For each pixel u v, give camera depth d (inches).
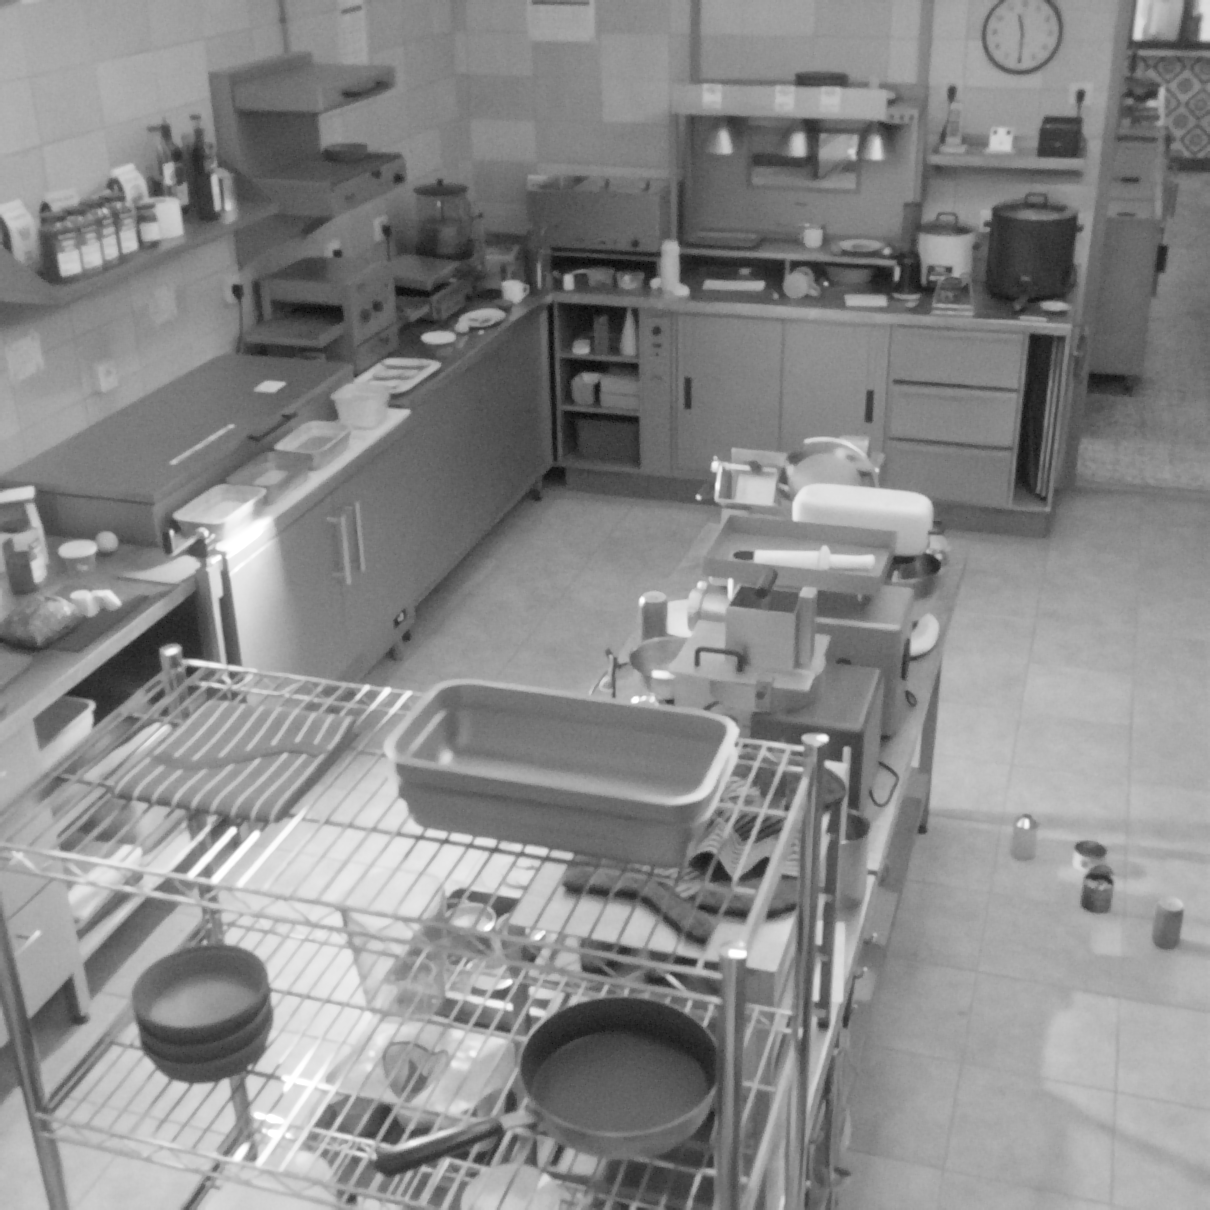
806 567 124.76
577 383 264.02
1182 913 157.12
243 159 203.98
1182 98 508.99
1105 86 241.56
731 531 134.36
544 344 258.25
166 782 64.18
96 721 161.97
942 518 254.89
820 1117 110.87
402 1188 63.95
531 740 64.76
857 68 251.15
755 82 256.46
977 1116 138.61
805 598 113.24
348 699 208.03
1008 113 247.33
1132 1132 136.61
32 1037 66.88
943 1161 134.09
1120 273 305.50
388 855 175.81
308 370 200.72
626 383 260.71
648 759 63.39
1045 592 233.79
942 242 246.67
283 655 177.82
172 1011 70.34
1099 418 302.54
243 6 205.18
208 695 75.59
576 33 261.92
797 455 155.98
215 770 65.24
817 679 115.07
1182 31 501.81
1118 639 219.81
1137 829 177.98
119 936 163.52
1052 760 191.48
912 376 243.80
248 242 210.08
